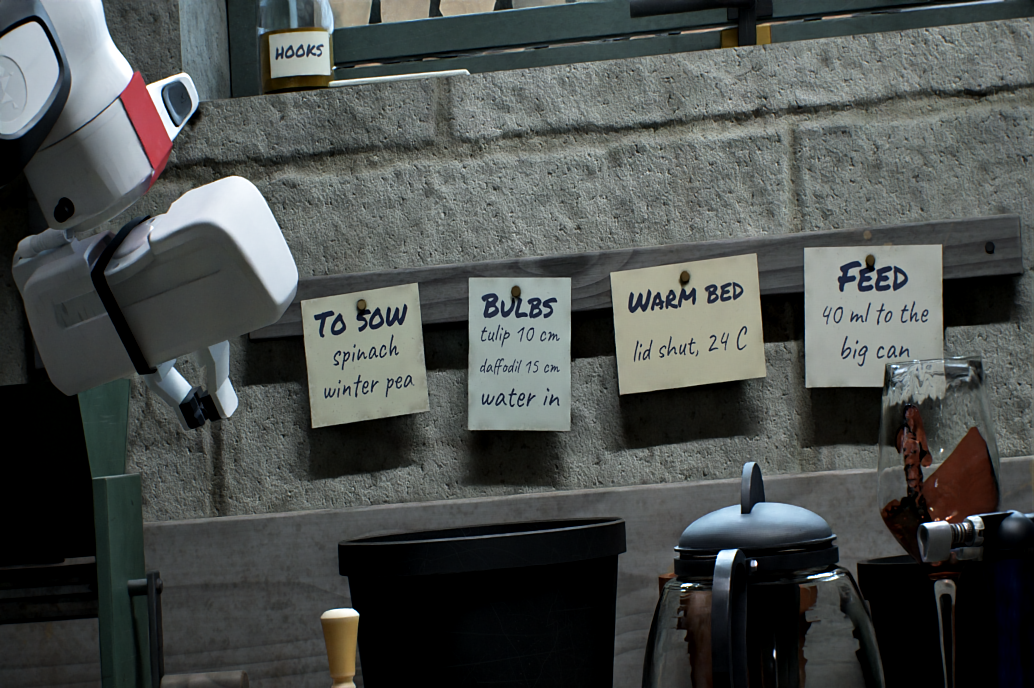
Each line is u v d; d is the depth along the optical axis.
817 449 2.292
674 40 2.463
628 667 2.292
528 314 2.312
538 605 2.093
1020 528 1.836
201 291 1.852
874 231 2.266
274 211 2.370
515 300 2.314
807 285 2.273
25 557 2.171
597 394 2.323
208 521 2.352
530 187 2.332
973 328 2.270
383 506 2.328
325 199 2.362
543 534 2.086
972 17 2.419
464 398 2.342
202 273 1.848
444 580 2.087
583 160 2.325
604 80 2.322
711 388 2.307
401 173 2.351
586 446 2.324
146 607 2.219
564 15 2.483
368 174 2.356
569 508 2.300
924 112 2.277
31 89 1.756
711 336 2.286
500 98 2.337
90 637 2.369
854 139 2.287
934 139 2.276
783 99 2.297
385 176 2.353
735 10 2.455
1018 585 1.833
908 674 2.131
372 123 2.355
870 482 2.259
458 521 2.316
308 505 2.364
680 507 2.285
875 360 2.264
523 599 2.088
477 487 2.340
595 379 2.323
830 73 2.290
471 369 2.320
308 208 2.365
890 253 2.262
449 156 2.344
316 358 2.343
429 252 2.347
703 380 2.287
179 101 1.896
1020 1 2.412
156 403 2.387
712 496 2.280
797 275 2.277
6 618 2.185
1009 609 1.834
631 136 2.318
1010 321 2.265
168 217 1.853
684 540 1.868
